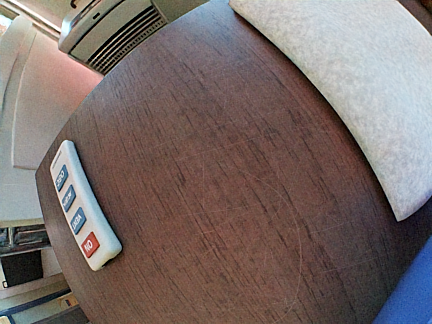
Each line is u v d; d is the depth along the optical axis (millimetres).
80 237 119
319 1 94
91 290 133
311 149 98
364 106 77
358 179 89
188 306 108
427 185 58
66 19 405
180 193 115
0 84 201
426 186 58
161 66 128
